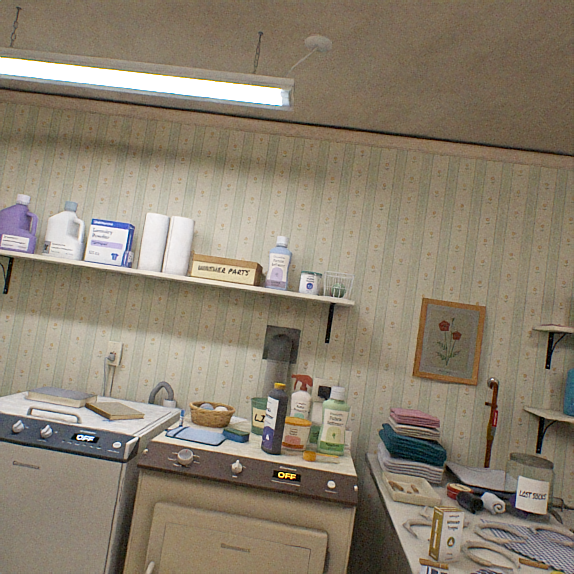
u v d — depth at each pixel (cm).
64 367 255.5
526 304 241.9
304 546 161.3
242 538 162.6
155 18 181.1
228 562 162.3
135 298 255.8
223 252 254.5
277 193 254.9
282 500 167.3
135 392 251.9
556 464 235.1
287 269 237.8
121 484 169.3
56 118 266.6
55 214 262.4
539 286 242.2
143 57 211.6
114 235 242.9
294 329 248.4
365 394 243.9
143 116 262.2
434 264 246.5
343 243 250.5
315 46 181.2
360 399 243.8
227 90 176.0
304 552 160.9
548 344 239.3
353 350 246.0
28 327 258.5
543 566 137.8
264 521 164.4
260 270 241.7
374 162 252.7
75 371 254.9
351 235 250.6
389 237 249.2
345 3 156.9
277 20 171.2
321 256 250.8
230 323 251.3
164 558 163.8
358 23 166.1
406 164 251.5
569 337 239.3
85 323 256.6
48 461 171.4
